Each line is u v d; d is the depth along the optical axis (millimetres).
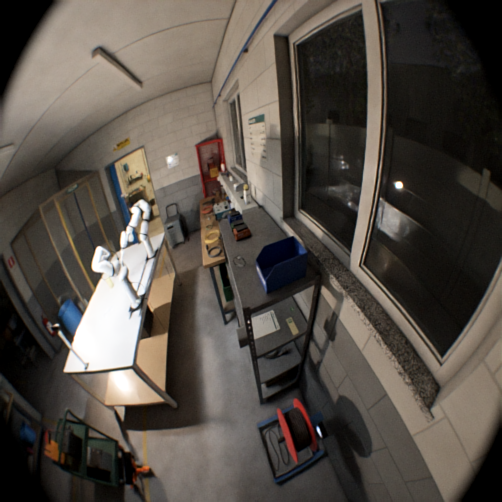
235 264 987
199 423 1351
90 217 3024
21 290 891
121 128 2587
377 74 305
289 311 1177
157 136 3055
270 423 1289
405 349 395
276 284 798
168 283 2615
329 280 765
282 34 593
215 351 1967
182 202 3979
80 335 1076
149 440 1145
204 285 2852
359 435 590
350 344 659
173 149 3338
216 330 2190
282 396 1504
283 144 933
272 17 531
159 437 1192
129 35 669
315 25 423
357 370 616
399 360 380
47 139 903
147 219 1756
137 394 1318
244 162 2275
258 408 1447
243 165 2302
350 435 675
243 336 840
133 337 1113
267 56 732
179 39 1125
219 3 762
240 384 1650
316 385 1102
